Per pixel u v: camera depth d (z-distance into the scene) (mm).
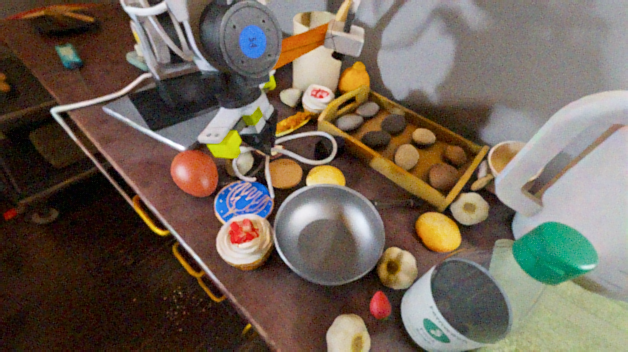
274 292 302
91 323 946
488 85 450
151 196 375
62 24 694
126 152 426
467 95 481
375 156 430
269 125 345
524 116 440
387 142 467
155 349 911
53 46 635
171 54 408
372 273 327
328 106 477
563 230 151
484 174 432
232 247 287
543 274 150
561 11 347
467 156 482
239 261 286
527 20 373
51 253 1097
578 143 412
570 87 382
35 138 1104
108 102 509
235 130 276
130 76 576
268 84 363
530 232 158
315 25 535
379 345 276
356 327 254
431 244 349
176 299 1021
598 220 269
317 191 359
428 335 244
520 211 349
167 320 972
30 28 688
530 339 274
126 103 491
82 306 979
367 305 301
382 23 511
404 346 277
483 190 437
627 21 316
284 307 292
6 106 919
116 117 478
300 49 251
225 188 387
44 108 920
